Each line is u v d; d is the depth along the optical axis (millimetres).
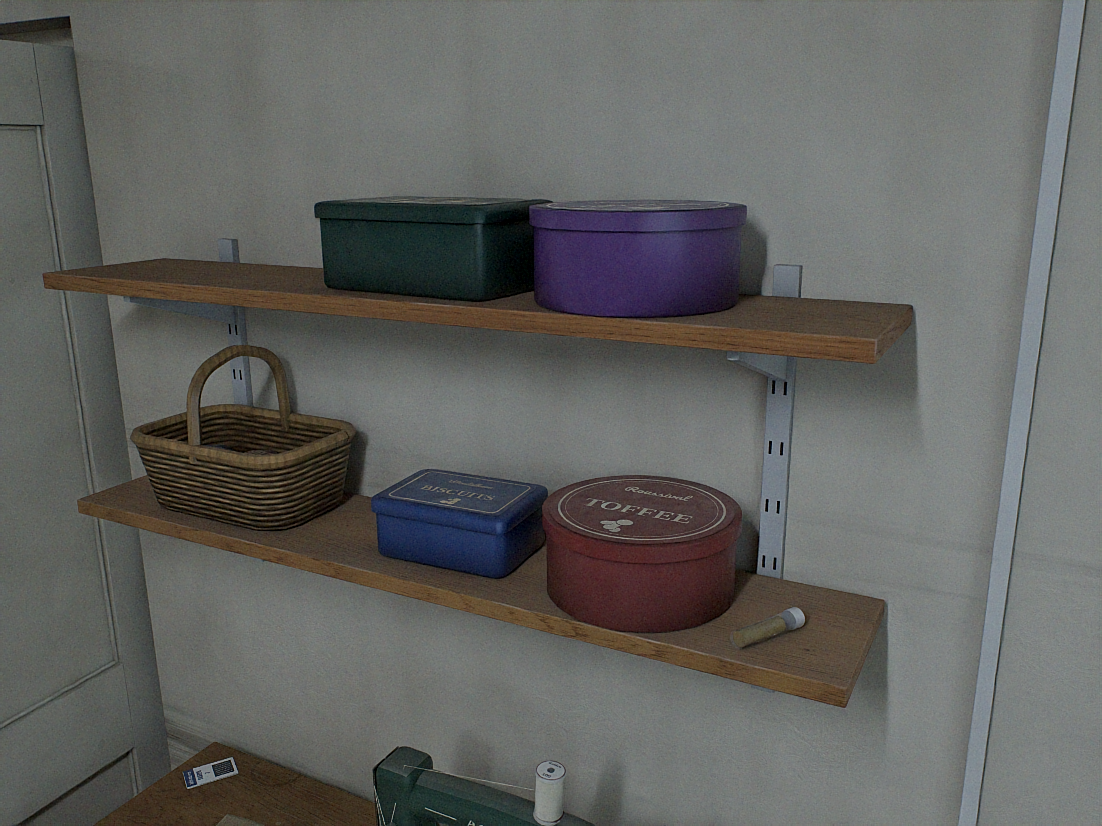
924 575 945
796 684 820
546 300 862
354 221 965
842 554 980
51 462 1436
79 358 1443
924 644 962
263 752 1519
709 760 1119
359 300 946
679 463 1044
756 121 916
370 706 1374
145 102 1296
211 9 1202
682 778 1144
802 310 849
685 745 1130
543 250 854
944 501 918
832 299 922
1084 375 835
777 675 826
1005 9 797
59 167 1378
